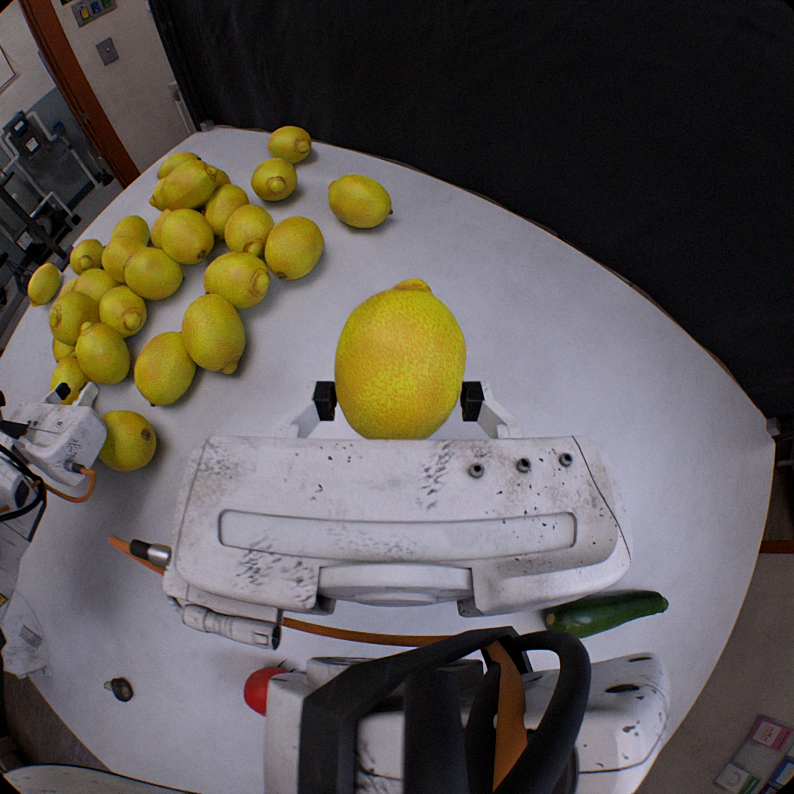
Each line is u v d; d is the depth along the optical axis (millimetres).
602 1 103
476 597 91
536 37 188
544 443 134
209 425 334
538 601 82
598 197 342
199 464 126
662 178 251
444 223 435
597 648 263
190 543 100
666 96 161
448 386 159
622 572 84
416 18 221
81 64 294
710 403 367
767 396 343
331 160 482
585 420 351
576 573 85
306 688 65
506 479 122
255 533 108
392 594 94
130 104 613
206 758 185
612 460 337
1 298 1204
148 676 223
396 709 51
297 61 338
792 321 224
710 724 380
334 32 267
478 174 429
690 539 303
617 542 93
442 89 313
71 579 250
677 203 265
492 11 176
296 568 98
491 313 389
